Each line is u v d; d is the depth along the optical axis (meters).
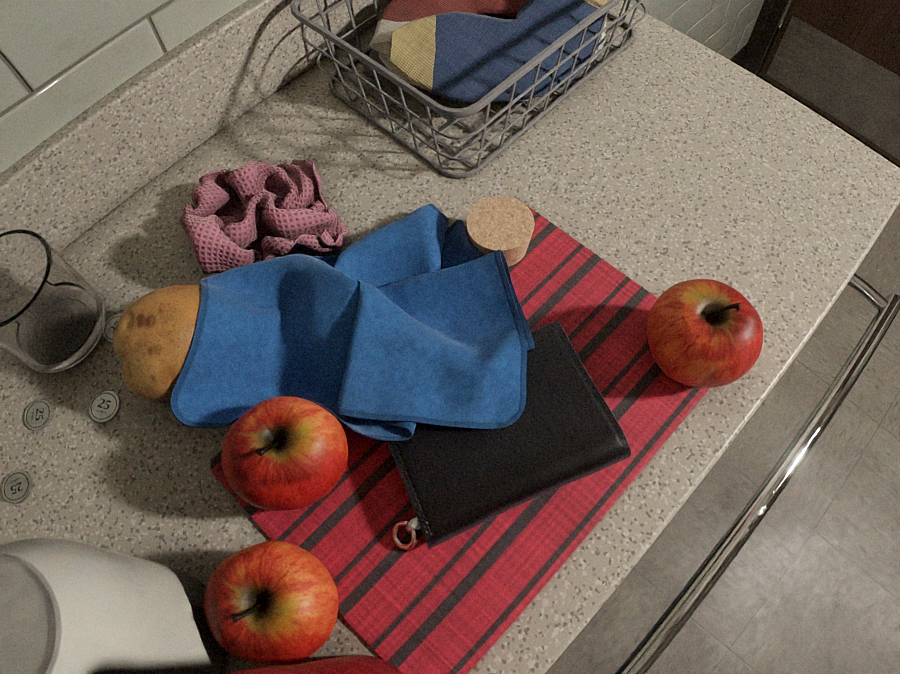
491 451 0.397
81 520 0.404
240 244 0.465
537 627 0.373
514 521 0.398
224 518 0.405
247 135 0.549
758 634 1.157
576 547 0.390
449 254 0.485
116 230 0.508
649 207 0.506
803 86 1.701
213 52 0.491
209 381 0.408
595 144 0.536
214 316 0.405
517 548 0.391
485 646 0.367
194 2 0.461
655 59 0.580
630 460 0.414
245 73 0.530
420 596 0.380
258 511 0.404
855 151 0.530
